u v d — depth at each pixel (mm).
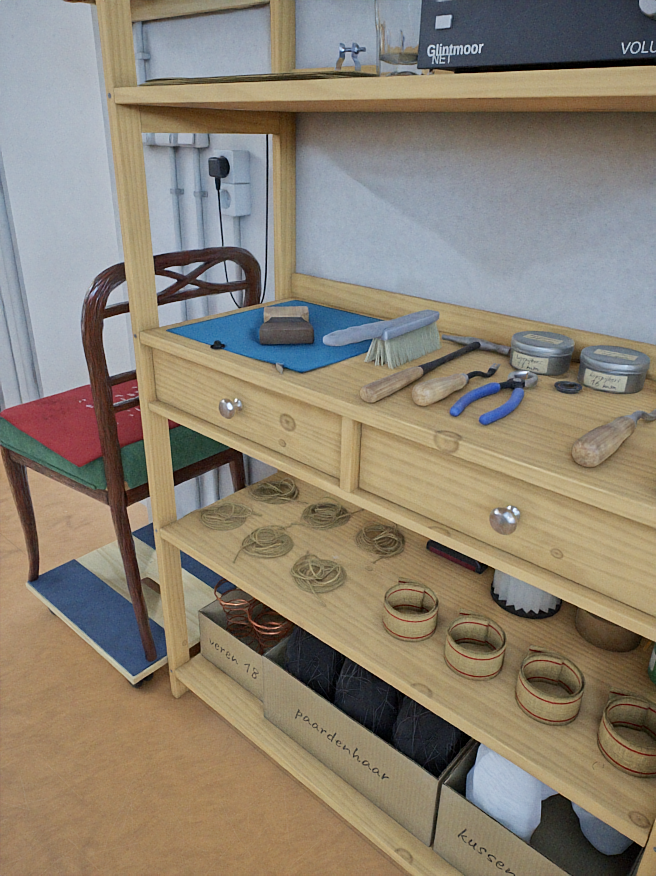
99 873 1173
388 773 1146
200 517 1360
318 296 1370
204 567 1808
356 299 1305
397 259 1232
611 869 1103
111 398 1254
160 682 1578
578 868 1103
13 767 1362
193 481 1953
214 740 1431
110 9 964
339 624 1084
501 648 978
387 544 1294
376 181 1210
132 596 1442
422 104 800
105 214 2779
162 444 1277
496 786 1024
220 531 1327
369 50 1138
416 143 1133
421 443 812
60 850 1208
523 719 915
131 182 1068
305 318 1187
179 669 1496
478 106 826
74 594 1694
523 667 941
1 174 2443
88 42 2523
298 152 1310
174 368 1161
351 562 1240
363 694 1174
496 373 992
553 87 586
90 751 1401
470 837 1050
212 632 1467
